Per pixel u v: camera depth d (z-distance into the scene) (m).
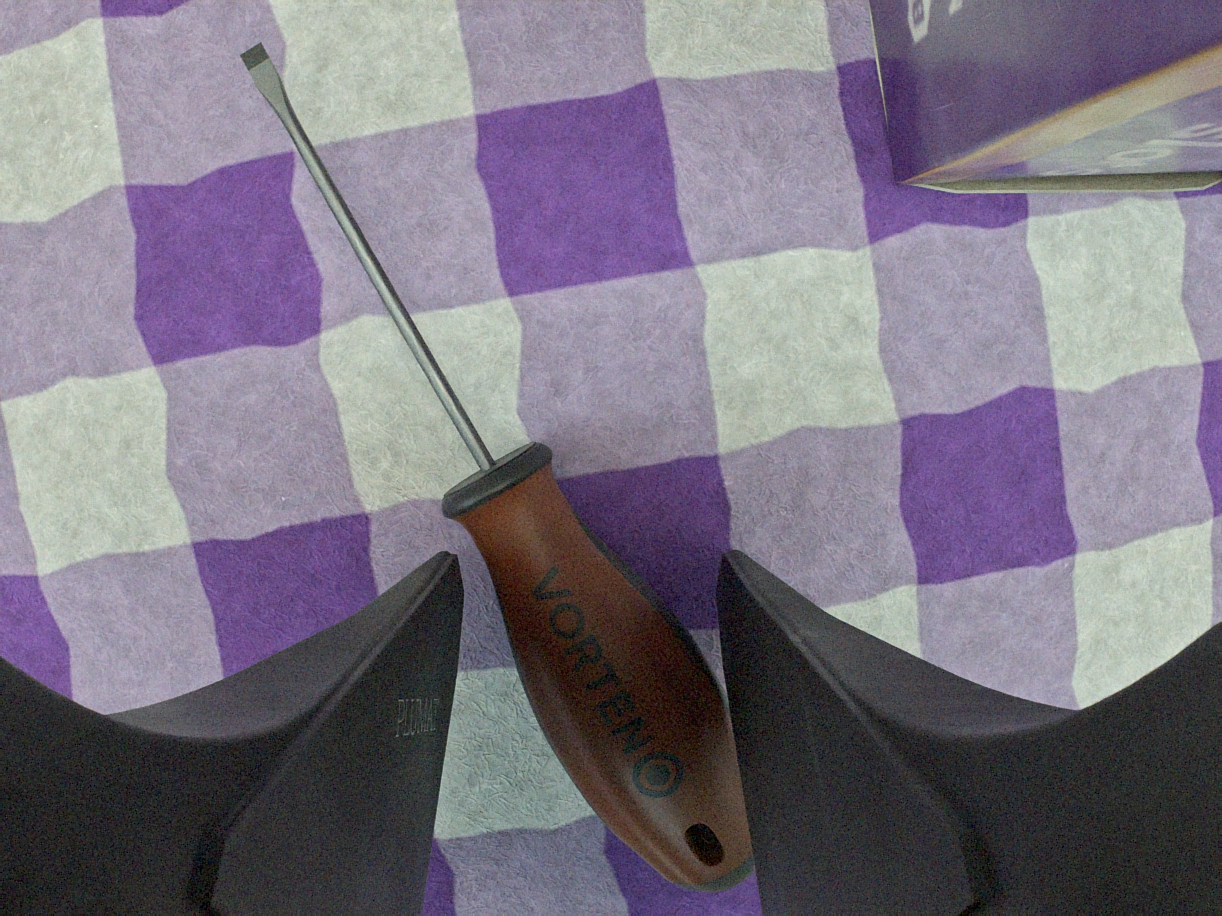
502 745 0.157
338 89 0.144
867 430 0.154
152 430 0.147
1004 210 0.151
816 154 0.148
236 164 0.144
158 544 0.150
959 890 0.056
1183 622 0.161
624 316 0.148
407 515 0.152
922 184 0.147
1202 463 0.157
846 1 0.146
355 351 0.147
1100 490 0.157
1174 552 0.159
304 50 0.142
